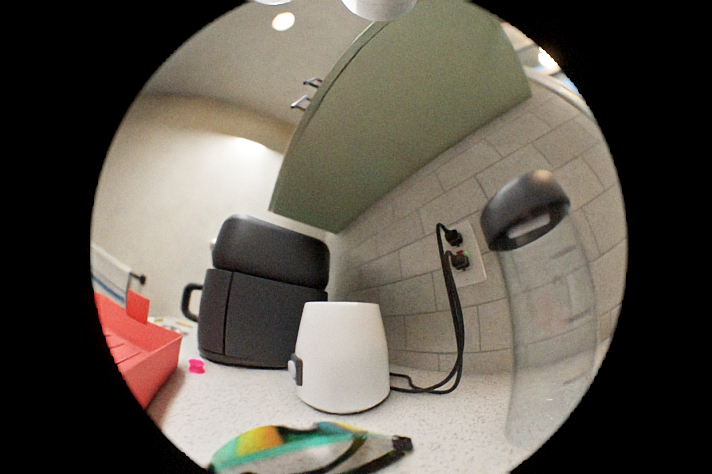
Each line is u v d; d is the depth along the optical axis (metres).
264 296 0.241
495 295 0.170
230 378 0.119
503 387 0.079
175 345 0.071
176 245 0.339
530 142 0.125
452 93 0.170
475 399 0.085
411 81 0.168
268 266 0.266
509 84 0.092
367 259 0.461
